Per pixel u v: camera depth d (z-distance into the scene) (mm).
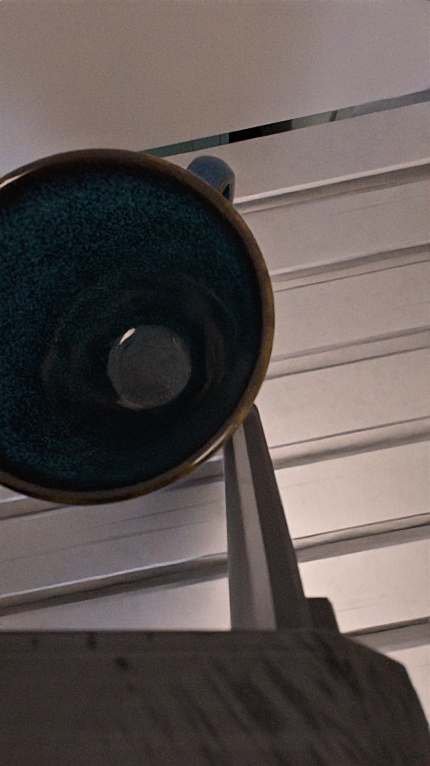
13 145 150
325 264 158
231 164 164
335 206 160
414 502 143
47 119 142
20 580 145
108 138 156
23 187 85
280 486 146
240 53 131
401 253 163
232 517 74
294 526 144
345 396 149
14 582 145
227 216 80
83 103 138
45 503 160
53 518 147
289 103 156
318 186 163
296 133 165
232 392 88
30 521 148
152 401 145
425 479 144
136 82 134
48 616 143
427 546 141
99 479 81
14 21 109
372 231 158
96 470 88
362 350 163
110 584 155
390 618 138
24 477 76
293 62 138
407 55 145
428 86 162
